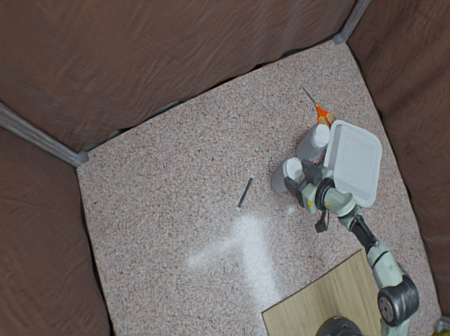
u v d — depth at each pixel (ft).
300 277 2.673
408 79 2.411
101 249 2.714
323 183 1.920
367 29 2.816
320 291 2.591
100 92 2.203
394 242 2.734
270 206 2.824
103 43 1.755
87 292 2.368
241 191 2.855
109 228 2.761
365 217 2.797
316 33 3.000
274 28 2.603
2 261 1.361
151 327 2.560
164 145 2.950
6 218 1.528
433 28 1.894
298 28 2.832
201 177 2.882
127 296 2.620
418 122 2.437
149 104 2.839
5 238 1.446
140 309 2.596
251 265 2.701
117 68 2.059
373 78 2.971
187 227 2.776
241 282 2.666
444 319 2.442
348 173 2.623
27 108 1.886
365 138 2.704
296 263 2.703
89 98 2.248
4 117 1.595
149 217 2.792
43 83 1.738
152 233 2.759
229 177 2.884
